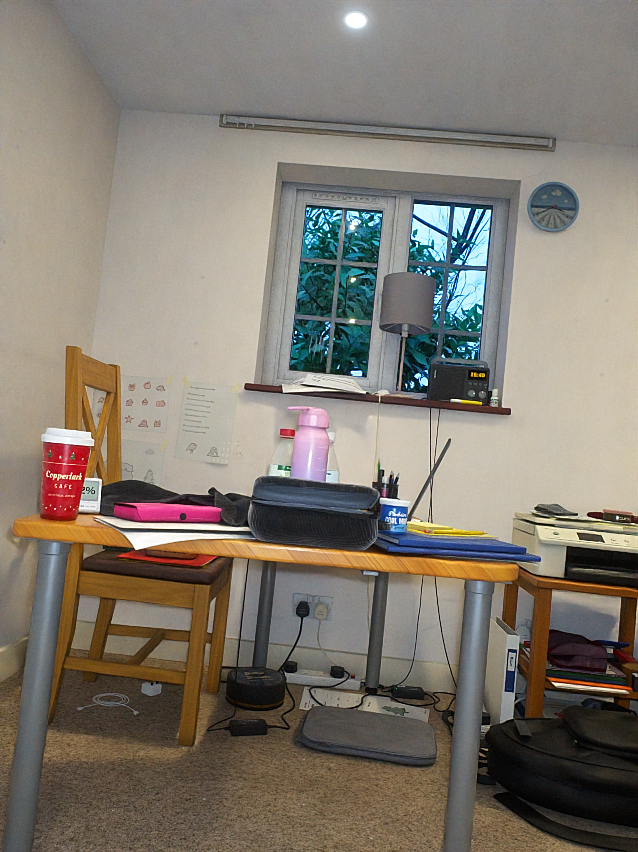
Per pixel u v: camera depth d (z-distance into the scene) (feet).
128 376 8.270
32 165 6.470
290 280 8.851
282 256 8.837
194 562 6.060
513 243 8.253
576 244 8.087
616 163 8.124
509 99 7.401
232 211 8.336
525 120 7.799
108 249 8.388
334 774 5.480
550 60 6.647
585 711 5.653
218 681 7.035
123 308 8.330
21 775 3.661
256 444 8.135
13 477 6.697
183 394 8.217
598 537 6.505
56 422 7.540
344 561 3.702
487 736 5.546
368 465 8.049
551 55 6.568
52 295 7.145
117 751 5.496
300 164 8.350
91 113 7.657
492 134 8.163
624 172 8.112
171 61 7.333
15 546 6.877
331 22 6.410
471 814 3.832
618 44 6.306
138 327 8.305
